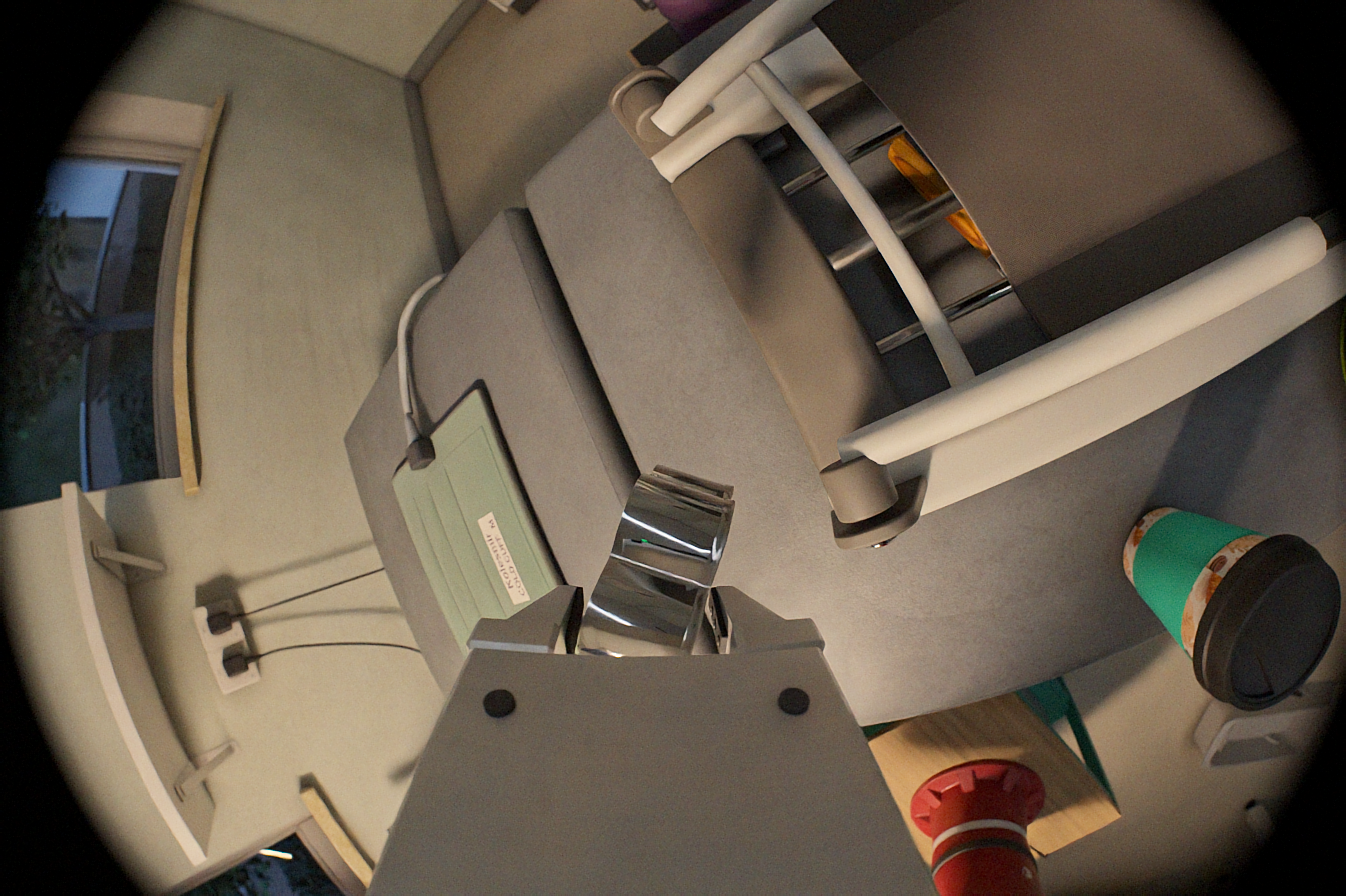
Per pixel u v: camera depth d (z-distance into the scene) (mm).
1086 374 110
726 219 246
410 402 497
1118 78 79
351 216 993
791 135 256
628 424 361
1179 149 74
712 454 328
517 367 414
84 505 222
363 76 1138
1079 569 211
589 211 347
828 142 174
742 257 246
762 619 109
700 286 310
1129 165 92
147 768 172
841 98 233
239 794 350
